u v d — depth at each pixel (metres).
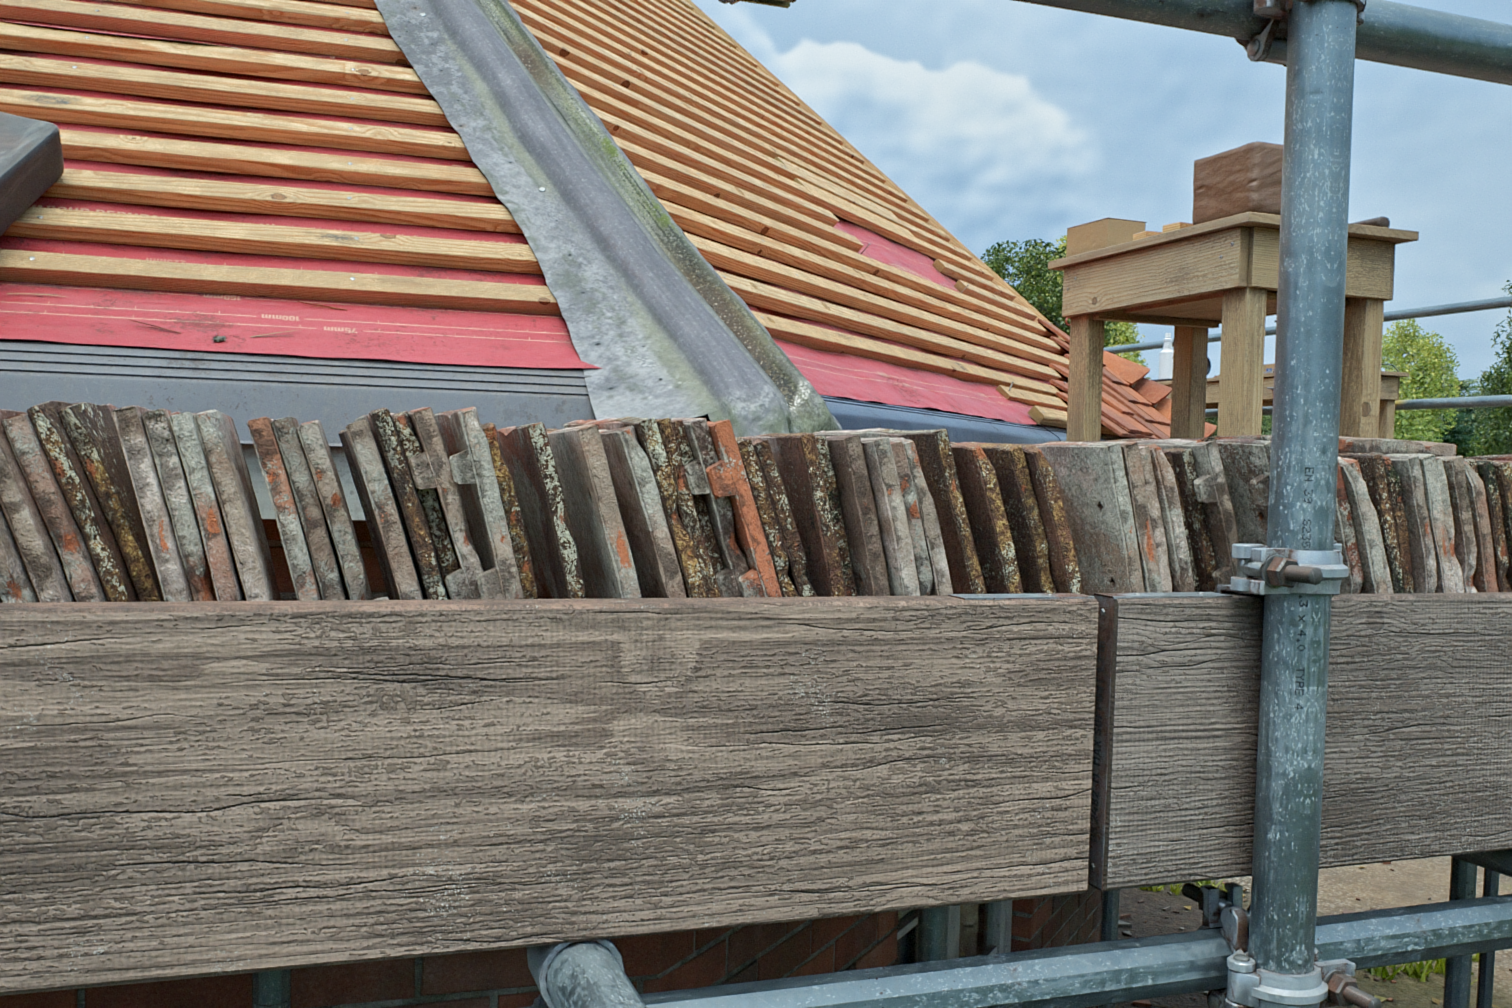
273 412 1.598
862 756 0.922
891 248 3.784
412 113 2.144
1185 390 2.994
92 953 0.762
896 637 0.926
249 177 1.950
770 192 3.027
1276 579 0.968
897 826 0.934
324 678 0.798
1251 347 2.406
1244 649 1.029
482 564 0.981
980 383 3.085
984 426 2.643
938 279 3.957
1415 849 1.099
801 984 0.941
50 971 0.755
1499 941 1.149
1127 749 0.997
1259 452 1.083
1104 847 1.000
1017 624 0.959
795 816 0.907
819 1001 0.933
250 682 0.784
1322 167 0.976
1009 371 3.537
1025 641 0.962
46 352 1.550
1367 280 2.475
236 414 1.583
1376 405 2.511
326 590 0.885
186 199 1.845
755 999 0.922
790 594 1.010
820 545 1.005
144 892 0.770
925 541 1.011
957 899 0.953
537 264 1.932
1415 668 1.089
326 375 1.641
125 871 0.766
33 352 1.546
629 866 0.869
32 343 1.556
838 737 0.915
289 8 2.279
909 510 1.002
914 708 0.934
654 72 3.247
